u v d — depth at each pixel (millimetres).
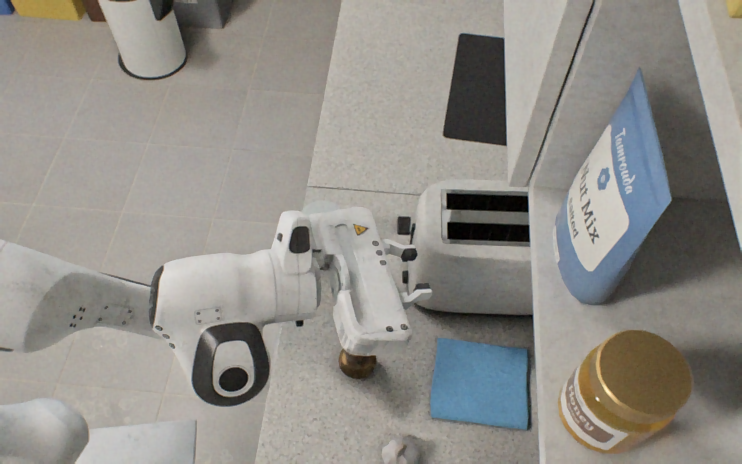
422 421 1006
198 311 679
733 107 240
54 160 2453
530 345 1073
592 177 490
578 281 517
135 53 2561
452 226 990
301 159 2448
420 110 1363
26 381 1980
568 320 533
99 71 2712
